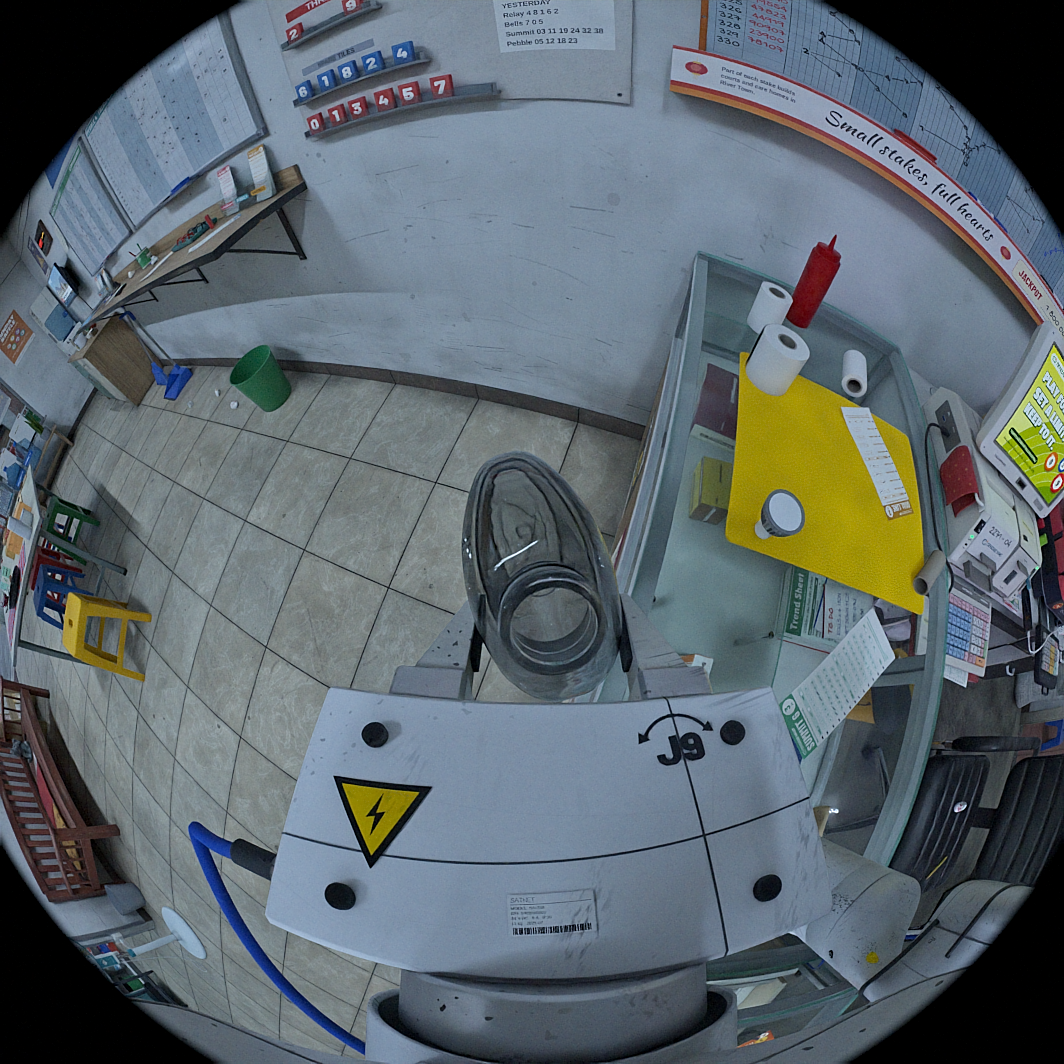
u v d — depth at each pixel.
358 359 1.426
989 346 0.315
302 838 0.051
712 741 0.072
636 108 0.350
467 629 0.120
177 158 0.340
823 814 0.267
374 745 0.070
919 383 0.529
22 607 0.543
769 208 0.445
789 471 0.418
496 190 0.619
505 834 0.058
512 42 0.236
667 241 0.629
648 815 0.060
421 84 0.340
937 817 0.396
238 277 0.999
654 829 0.057
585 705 0.082
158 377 1.750
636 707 0.081
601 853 0.054
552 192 0.597
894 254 0.353
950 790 0.414
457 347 1.210
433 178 0.604
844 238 0.405
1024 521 0.264
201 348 1.603
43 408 1.408
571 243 0.720
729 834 0.053
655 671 0.102
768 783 0.061
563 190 0.586
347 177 0.599
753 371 0.452
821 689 0.331
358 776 0.065
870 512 0.393
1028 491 0.246
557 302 0.911
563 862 0.053
